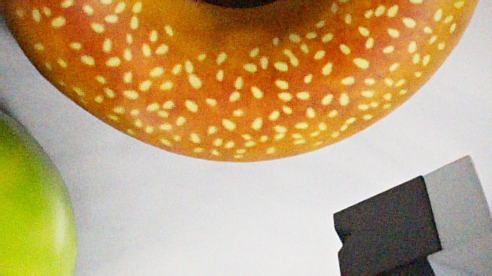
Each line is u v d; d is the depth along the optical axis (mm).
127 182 310
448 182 123
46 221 273
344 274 118
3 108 305
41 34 263
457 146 300
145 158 307
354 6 258
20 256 264
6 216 263
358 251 120
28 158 276
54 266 274
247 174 306
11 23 267
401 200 124
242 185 307
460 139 299
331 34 260
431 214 120
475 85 294
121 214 313
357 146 302
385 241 119
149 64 263
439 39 261
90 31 261
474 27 289
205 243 314
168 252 315
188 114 266
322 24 261
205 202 310
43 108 304
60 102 304
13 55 300
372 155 302
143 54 263
